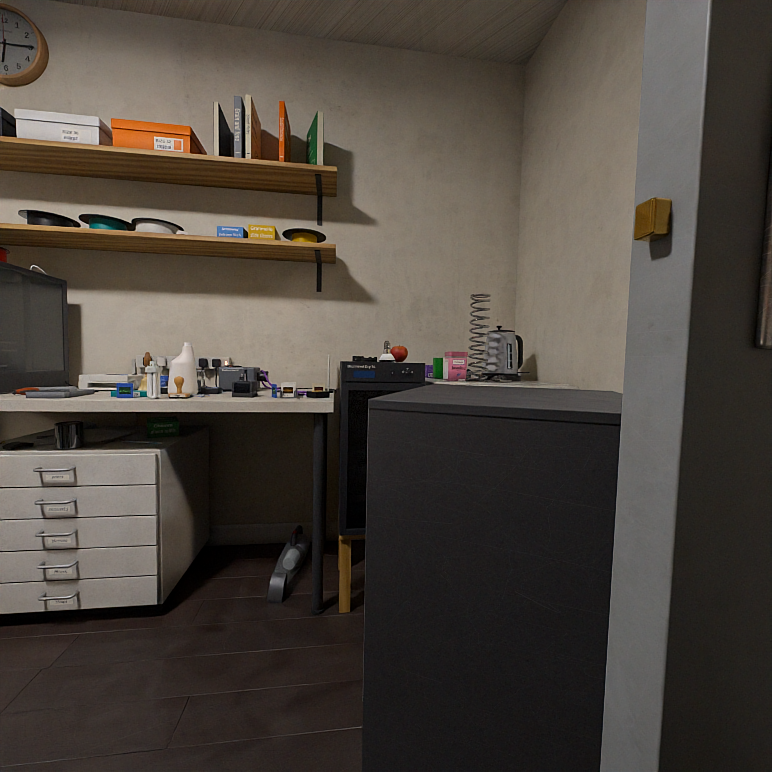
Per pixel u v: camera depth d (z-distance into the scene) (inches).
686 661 7.96
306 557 68.39
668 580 7.81
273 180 65.28
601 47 53.24
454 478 25.42
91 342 67.32
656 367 8.14
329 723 37.13
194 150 61.43
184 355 53.95
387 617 27.58
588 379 55.04
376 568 27.67
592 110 54.95
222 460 71.66
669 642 7.85
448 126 73.45
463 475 25.21
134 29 65.13
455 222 74.83
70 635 48.07
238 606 54.47
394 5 62.74
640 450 8.52
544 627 23.98
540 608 24.00
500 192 75.68
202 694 40.08
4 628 49.06
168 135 59.06
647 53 8.45
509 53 71.90
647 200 7.93
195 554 63.81
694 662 8.00
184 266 68.61
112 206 66.40
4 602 48.31
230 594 57.17
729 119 7.30
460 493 25.33
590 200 55.12
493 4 62.19
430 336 75.60
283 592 55.86
